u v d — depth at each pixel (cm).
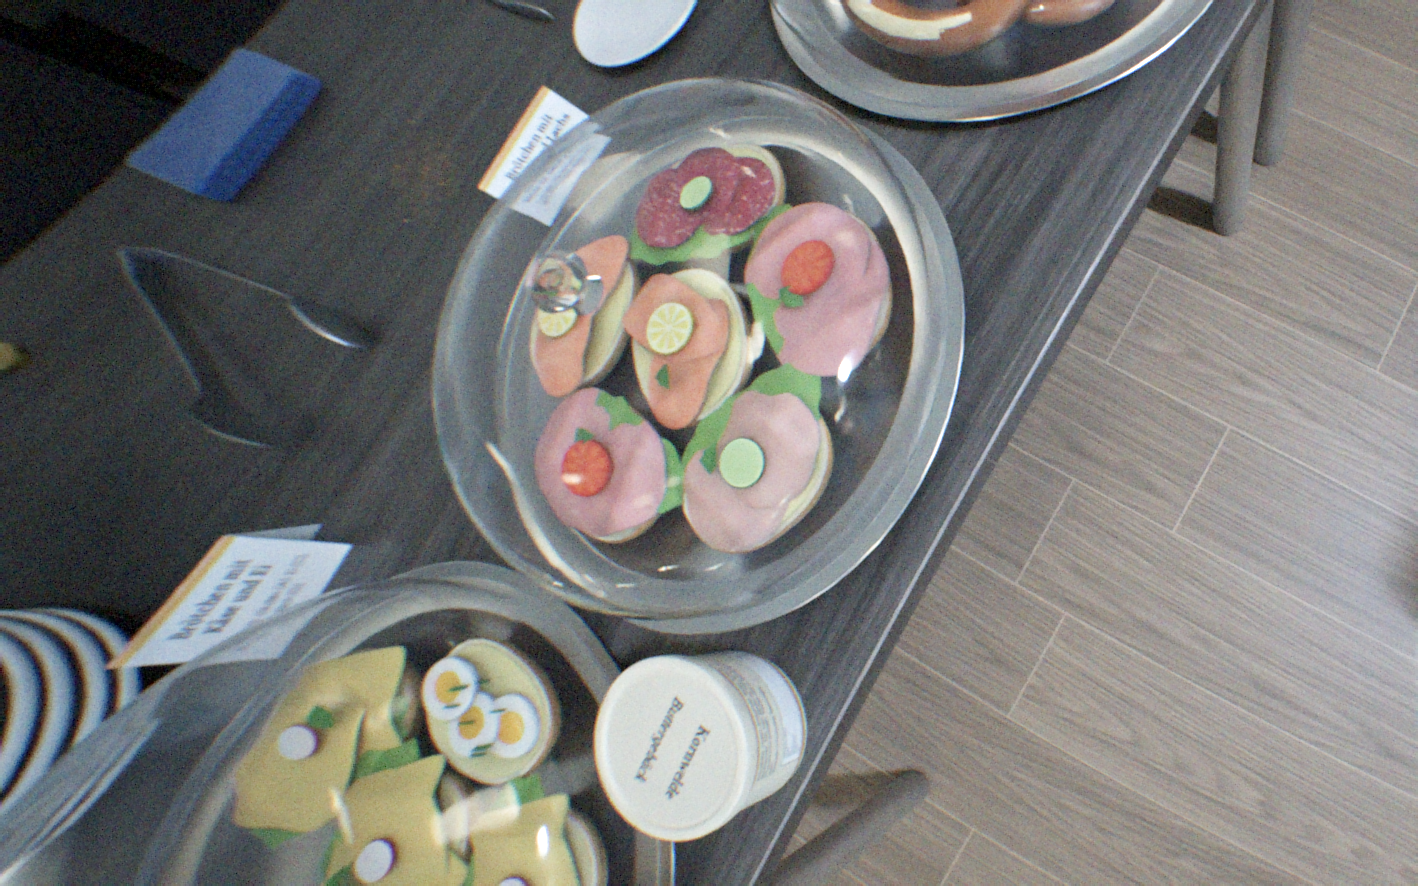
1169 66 46.3
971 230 45.2
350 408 47.7
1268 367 118.0
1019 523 116.7
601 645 40.7
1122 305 122.2
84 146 136.9
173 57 132.6
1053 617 113.4
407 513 45.4
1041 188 45.3
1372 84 126.5
